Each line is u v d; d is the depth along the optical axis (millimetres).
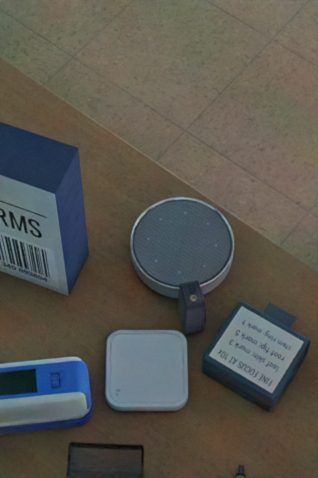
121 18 2576
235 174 2337
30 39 2550
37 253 1298
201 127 2404
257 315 1294
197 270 1334
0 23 2579
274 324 1288
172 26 2558
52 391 1211
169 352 1299
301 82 2460
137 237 1361
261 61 2495
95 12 2588
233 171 2341
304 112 2416
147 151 2375
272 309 1308
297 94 2443
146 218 1375
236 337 1280
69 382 1216
